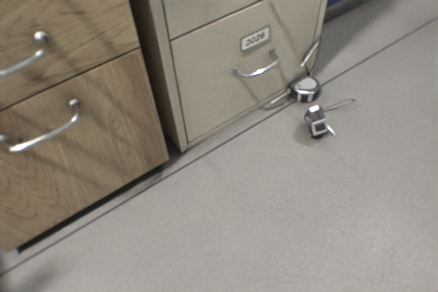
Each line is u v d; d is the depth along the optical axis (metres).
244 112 0.988
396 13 1.285
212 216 0.825
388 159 0.902
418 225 0.792
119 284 0.738
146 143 0.794
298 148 0.933
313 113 0.898
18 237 0.742
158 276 0.746
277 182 0.873
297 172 0.889
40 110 0.579
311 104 1.025
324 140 0.945
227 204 0.842
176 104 0.800
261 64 0.891
